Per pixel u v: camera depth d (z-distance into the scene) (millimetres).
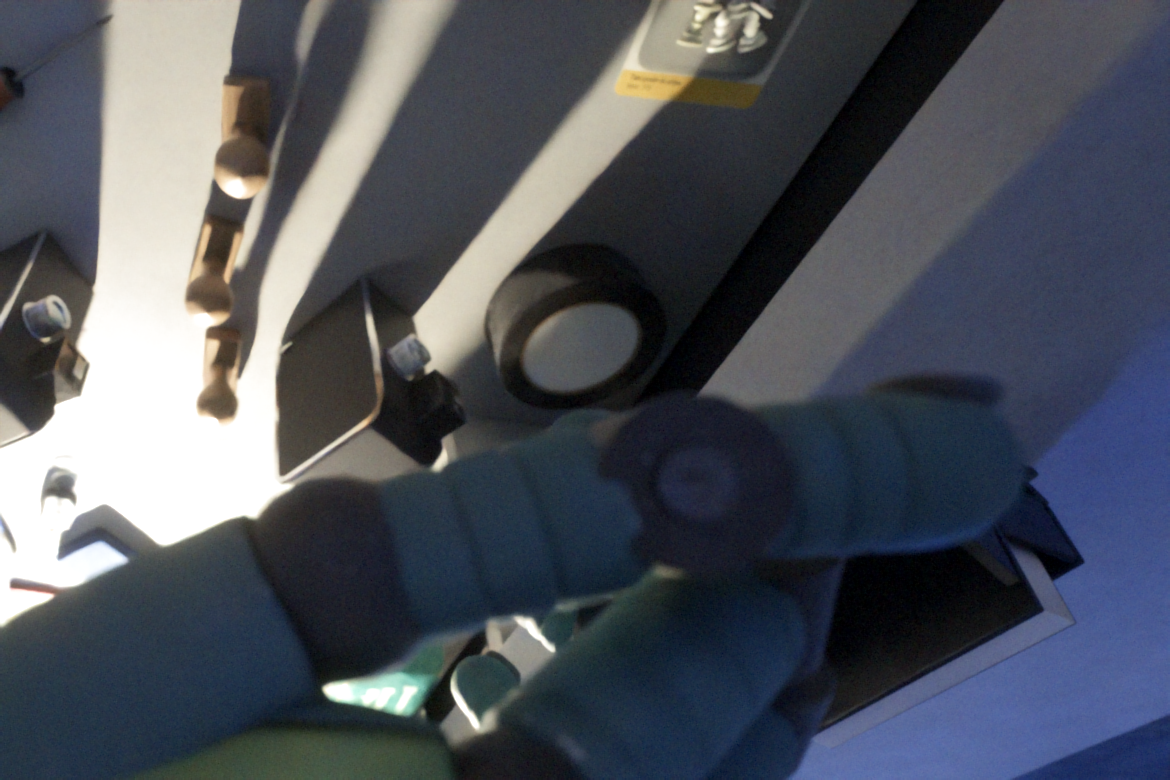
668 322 529
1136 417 221
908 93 390
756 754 83
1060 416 221
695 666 68
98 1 390
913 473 62
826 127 427
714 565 63
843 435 64
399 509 70
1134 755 3230
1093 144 163
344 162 450
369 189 462
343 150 445
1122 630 305
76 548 725
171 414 608
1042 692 346
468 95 420
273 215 477
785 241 461
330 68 411
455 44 401
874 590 247
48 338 440
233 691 64
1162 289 189
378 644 67
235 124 419
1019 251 182
